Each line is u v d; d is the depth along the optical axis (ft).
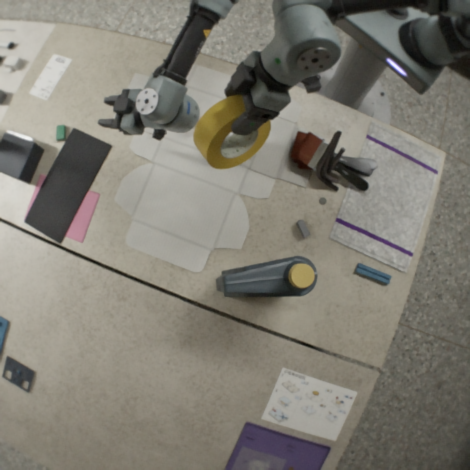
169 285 3.472
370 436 5.788
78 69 3.665
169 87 2.394
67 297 3.460
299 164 3.494
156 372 3.402
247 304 3.457
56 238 3.494
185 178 3.547
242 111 2.176
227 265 3.487
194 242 3.496
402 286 3.468
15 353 3.409
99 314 3.447
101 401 3.374
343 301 3.458
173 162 3.560
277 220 3.523
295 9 1.652
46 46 3.699
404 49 3.533
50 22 6.468
